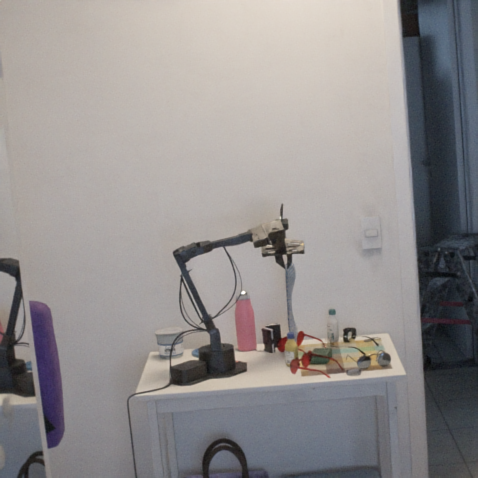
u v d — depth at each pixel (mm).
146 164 4279
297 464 4469
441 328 7304
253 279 4347
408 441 4448
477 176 6212
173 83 4227
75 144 4269
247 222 4310
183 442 4460
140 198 4300
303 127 4248
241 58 4208
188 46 4203
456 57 6270
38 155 4278
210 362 3977
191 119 4248
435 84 6802
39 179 4293
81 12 4186
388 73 4200
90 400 4436
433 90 6887
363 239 4308
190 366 3924
